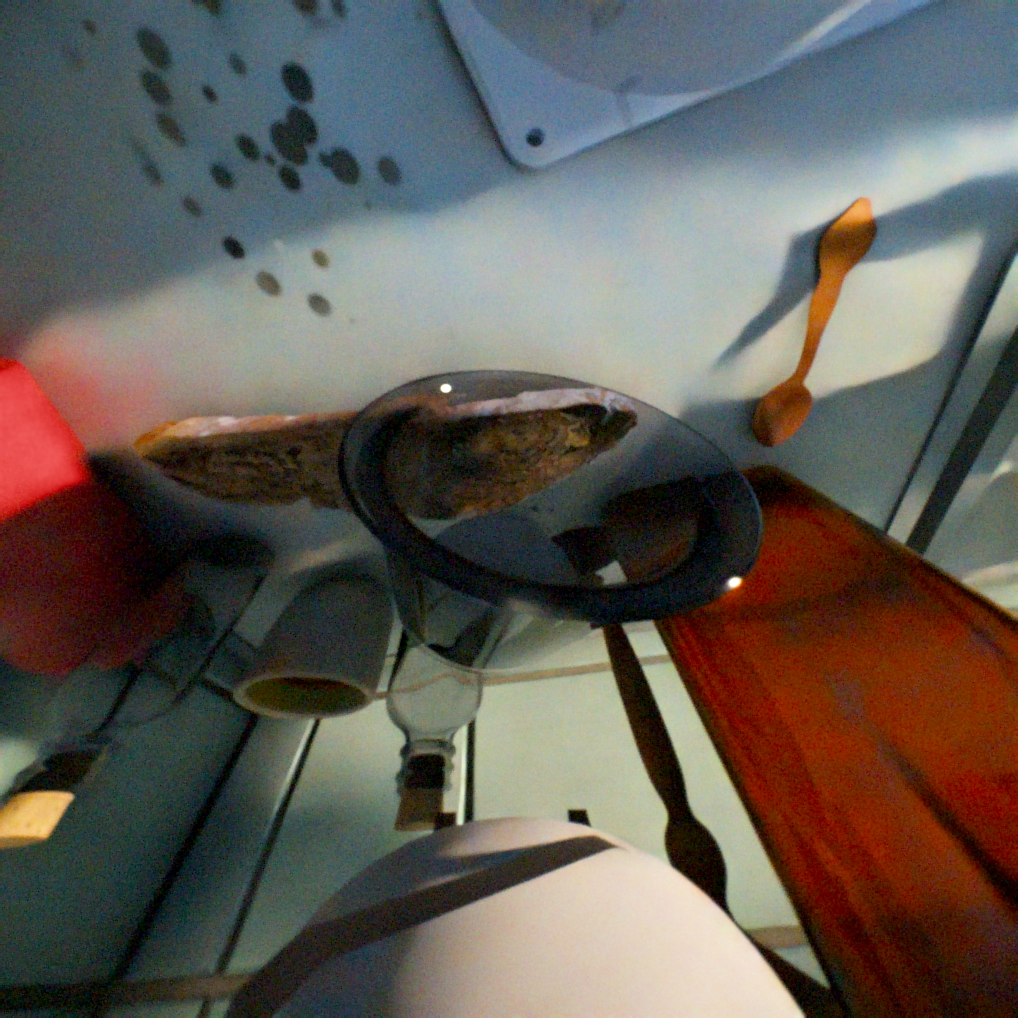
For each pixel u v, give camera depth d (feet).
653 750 0.368
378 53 0.286
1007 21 0.292
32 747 0.487
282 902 0.535
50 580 0.402
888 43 0.296
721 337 0.430
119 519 0.463
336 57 0.286
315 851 0.580
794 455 0.537
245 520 0.559
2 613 0.388
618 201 0.349
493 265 0.375
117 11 0.268
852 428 0.514
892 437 0.526
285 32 0.278
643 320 0.414
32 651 0.424
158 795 0.599
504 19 0.254
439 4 0.264
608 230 0.362
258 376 0.430
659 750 0.367
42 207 0.331
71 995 0.465
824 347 0.443
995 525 0.649
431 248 0.364
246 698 0.495
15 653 0.421
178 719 0.658
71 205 0.331
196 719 0.686
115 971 0.506
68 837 0.494
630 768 0.604
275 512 0.552
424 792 0.368
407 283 0.381
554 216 0.353
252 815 0.636
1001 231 0.379
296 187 0.329
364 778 0.657
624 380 0.455
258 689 0.522
